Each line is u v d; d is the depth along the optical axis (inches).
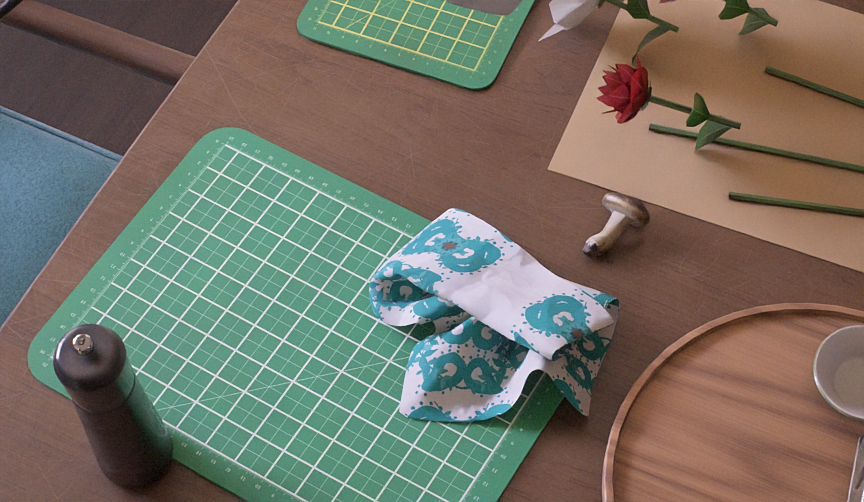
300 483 48.49
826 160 54.66
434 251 51.50
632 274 52.52
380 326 51.35
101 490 48.44
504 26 57.81
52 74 94.93
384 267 51.47
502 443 49.21
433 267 50.48
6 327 51.42
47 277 52.41
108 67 95.19
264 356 50.77
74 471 48.77
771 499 46.99
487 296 49.42
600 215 53.73
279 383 50.27
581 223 53.56
